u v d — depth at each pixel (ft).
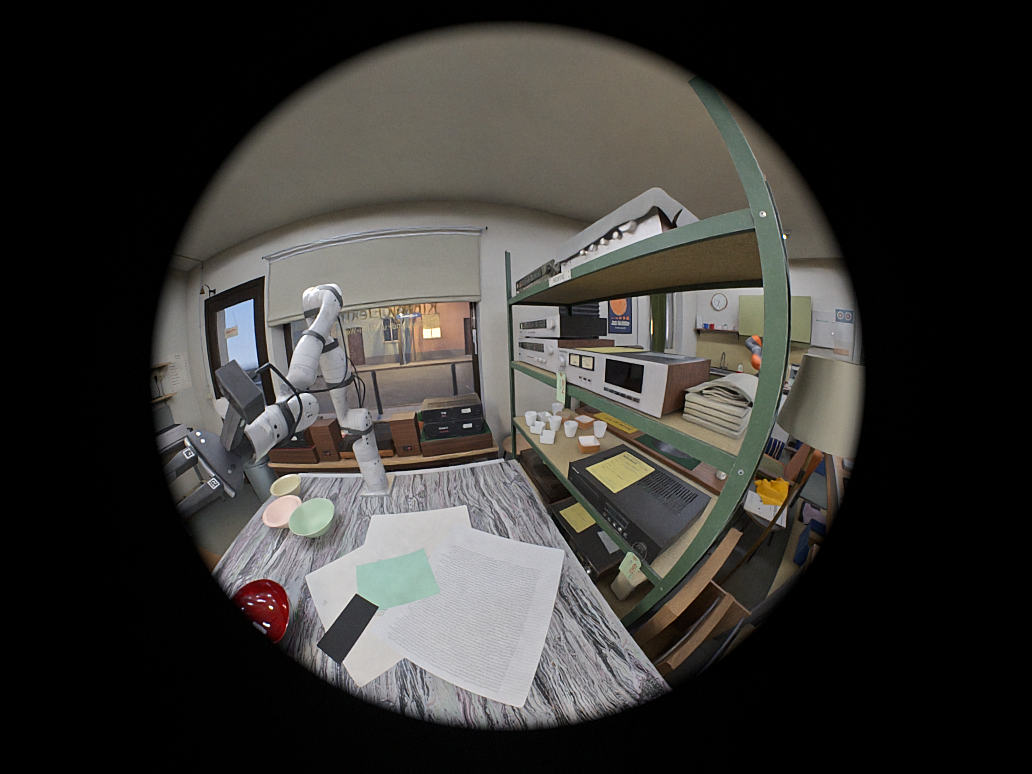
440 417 4.400
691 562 0.701
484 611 0.898
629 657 0.407
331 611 0.595
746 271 0.937
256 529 0.915
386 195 3.755
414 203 4.334
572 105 1.560
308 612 0.489
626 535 1.323
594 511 1.802
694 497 1.428
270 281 3.314
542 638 0.678
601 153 2.653
